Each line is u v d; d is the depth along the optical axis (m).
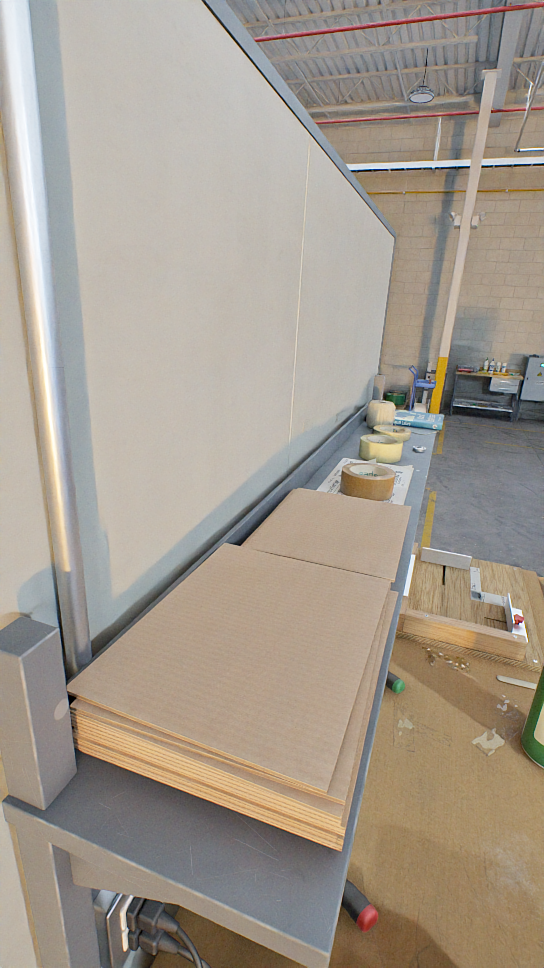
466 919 0.795
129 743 0.379
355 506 0.858
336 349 1.282
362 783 0.397
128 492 0.501
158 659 0.440
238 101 0.580
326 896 0.319
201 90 0.504
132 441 0.493
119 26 0.384
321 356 1.147
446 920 0.793
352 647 0.470
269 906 0.312
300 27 6.780
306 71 8.022
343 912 0.796
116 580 0.507
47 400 0.352
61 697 0.359
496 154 8.611
